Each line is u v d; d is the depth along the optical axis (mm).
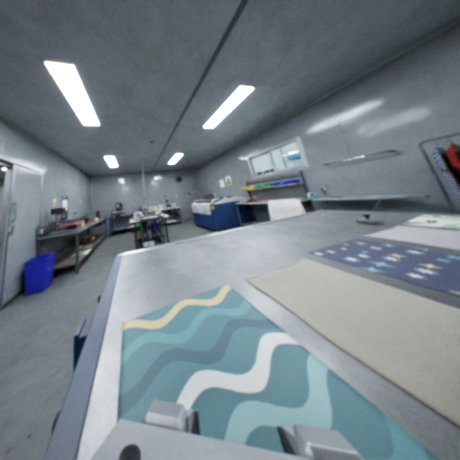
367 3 1274
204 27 1299
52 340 1298
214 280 430
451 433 138
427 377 176
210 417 167
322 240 616
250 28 1355
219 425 160
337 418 155
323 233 695
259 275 426
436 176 1554
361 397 167
